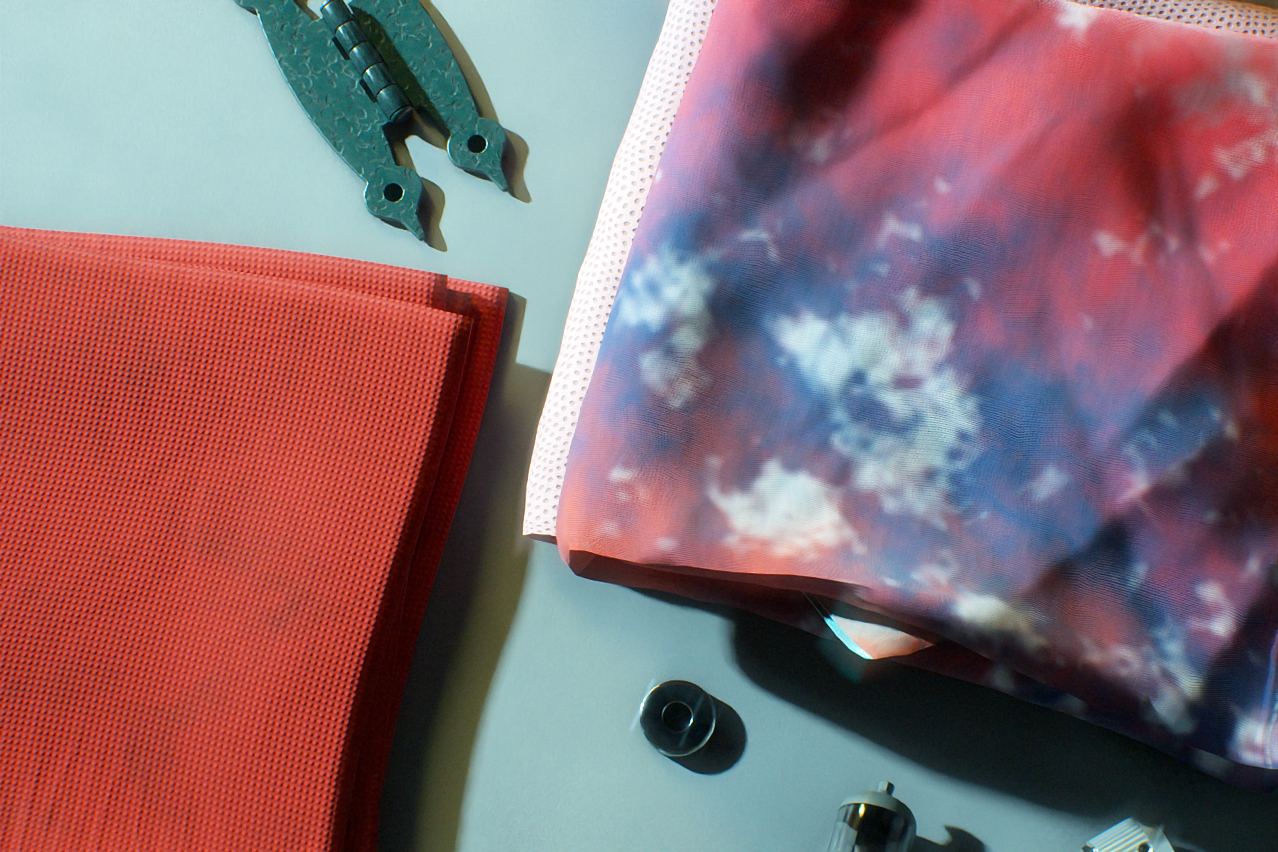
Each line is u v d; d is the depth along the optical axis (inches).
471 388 25.31
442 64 26.14
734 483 24.10
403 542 24.60
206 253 25.44
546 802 24.36
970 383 24.49
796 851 24.25
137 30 26.32
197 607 24.54
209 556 24.67
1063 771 24.44
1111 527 24.17
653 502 23.82
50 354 25.08
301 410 24.95
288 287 25.26
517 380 25.40
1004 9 25.14
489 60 26.25
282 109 26.11
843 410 24.41
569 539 23.79
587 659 24.70
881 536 23.96
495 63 26.24
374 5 26.30
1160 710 23.66
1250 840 24.29
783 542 23.72
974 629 23.40
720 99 24.87
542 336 25.52
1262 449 24.57
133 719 24.30
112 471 24.89
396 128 26.06
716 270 24.63
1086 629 23.80
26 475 24.88
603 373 24.39
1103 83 25.05
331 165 25.96
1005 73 25.02
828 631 23.85
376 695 24.34
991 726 24.55
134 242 25.47
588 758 24.46
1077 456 24.32
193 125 26.07
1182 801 24.38
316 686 24.25
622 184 25.42
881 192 24.95
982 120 24.98
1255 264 25.00
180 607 24.55
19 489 24.85
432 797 24.37
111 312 25.17
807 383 24.47
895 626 23.58
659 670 24.68
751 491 24.08
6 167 25.95
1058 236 24.84
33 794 24.11
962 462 24.29
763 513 23.96
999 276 24.78
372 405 24.96
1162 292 24.79
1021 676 23.77
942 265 24.79
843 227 24.83
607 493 23.85
